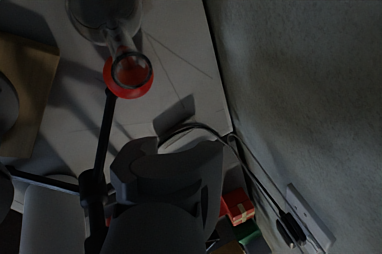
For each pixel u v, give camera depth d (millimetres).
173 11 284
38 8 235
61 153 358
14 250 984
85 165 391
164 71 332
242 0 237
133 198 166
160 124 393
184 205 167
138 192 173
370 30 127
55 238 306
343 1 134
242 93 375
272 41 222
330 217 288
